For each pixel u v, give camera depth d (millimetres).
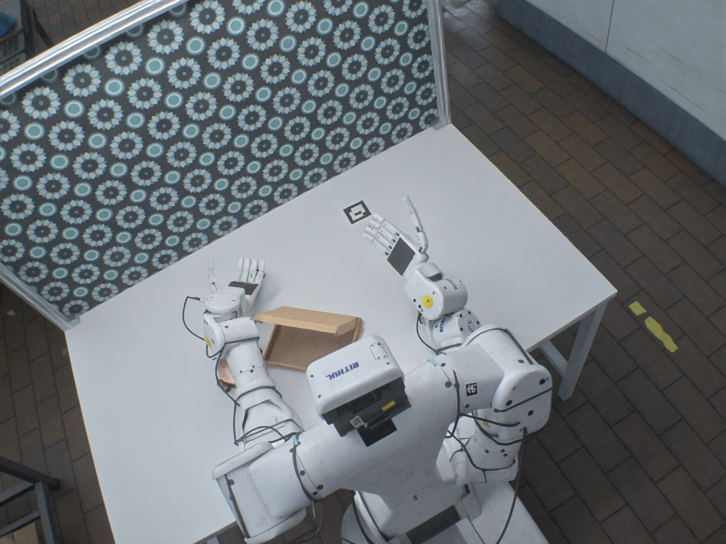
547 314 1377
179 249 1666
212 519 1244
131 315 1615
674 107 2459
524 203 1577
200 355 1496
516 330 1369
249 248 1671
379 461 816
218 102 1379
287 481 796
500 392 829
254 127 1487
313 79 1468
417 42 1541
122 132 1304
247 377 1190
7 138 1164
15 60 2385
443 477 1015
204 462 1325
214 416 1389
